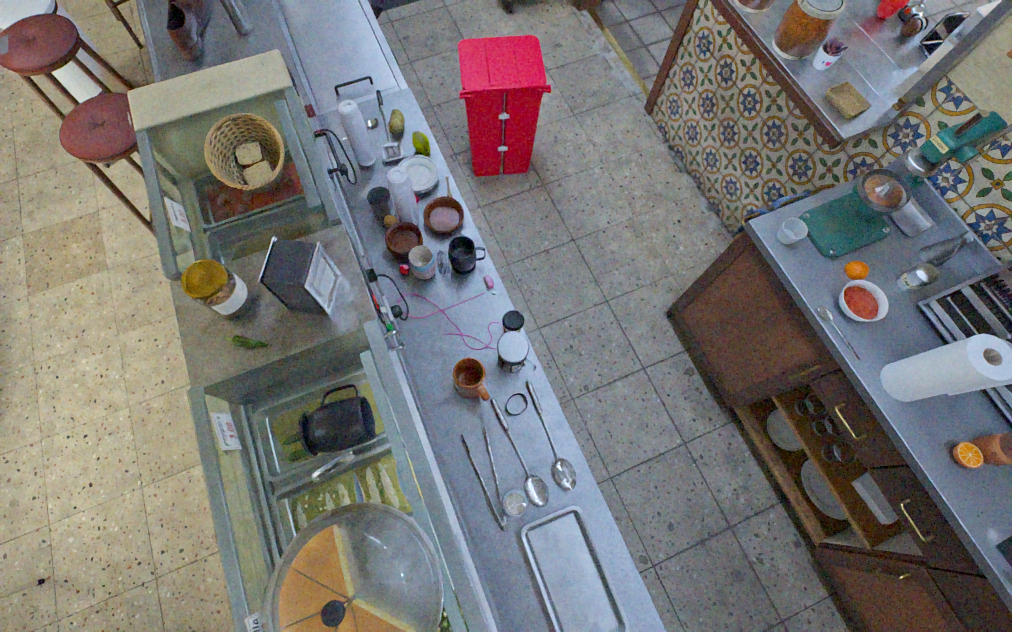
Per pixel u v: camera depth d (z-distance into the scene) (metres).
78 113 1.924
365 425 0.889
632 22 3.208
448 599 0.804
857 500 1.779
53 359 2.338
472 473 1.319
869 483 1.765
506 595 1.216
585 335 2.418
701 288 2.040
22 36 2.064
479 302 1.500
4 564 2.022
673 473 2.188
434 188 1.648
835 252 1.545
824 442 1.853
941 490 1.320
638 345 2.403
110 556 2.038
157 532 2.073
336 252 1.052
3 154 2.762
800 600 2.014
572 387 2.323
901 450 1.383
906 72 1.700
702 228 2.649
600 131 2.879
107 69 2.276
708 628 1.973
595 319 2.449
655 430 2.255
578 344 2.401
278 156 1.102
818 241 1.568
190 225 1.376
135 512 2.100
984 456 1.324
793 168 2.101
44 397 2.272
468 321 1.477
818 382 1.604
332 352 1.047
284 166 1.333
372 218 1.602
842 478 1.806
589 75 3.036
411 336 1.457
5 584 1.996
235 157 1.104
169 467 2.168
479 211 2.669
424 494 0.862
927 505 1.380
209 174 1.283
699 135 2.584
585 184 2.742
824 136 1.630
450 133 2.858
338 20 1.949
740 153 2.357
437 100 2.947
